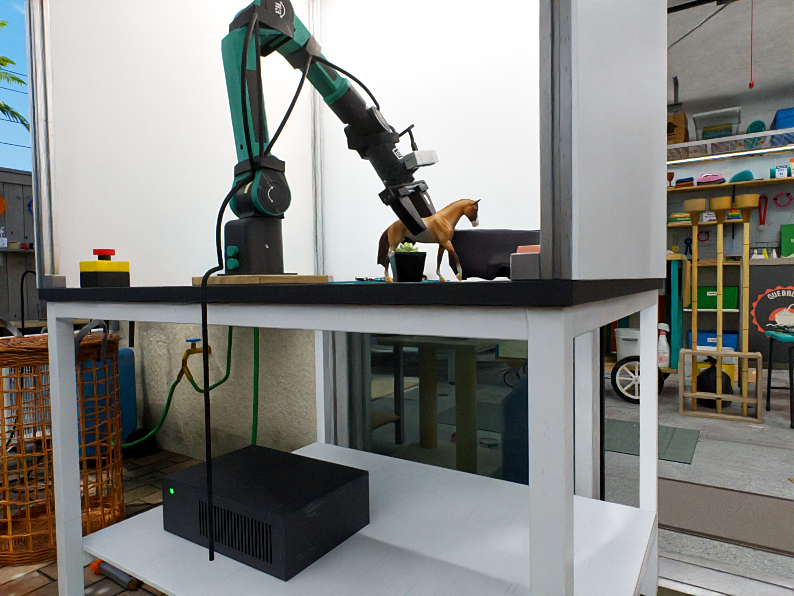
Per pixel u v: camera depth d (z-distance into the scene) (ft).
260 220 2.550
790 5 10.207
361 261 5.519
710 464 6.901
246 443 6.884
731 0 9.471
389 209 5.295
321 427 5.729
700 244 16.178
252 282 2.345
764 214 15.095
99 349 5.060
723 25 10.975
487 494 4.269
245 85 2.265
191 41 4.419
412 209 3.030
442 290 1.768
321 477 3.655
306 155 5.650
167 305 2.700
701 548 4.769
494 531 3.637
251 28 2.341
